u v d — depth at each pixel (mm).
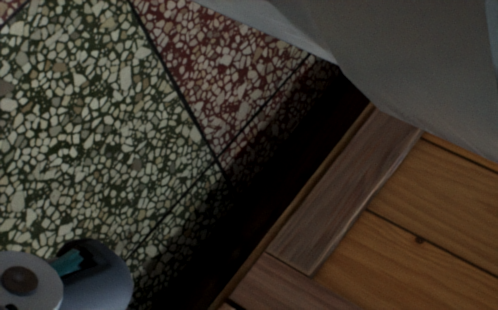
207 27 1132
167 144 1153
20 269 128
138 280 1199
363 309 1064
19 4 962
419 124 180
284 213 1172
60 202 1079
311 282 1095
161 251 1208
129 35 1063
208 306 1206
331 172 1154
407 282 1070
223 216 1259
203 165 1204
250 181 1270
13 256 130
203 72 1152
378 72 168
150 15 1072
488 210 1081
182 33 1110
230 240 1240
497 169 1101
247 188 1269
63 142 1054
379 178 1131
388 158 1140
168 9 1085
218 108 1188
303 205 1145
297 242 1124
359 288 1084
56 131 1043
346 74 176
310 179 1183
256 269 1124
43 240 1082
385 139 1153
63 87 1029
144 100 1107
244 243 1232
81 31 1020
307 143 1273
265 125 1252
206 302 1209
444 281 1058
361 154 1153
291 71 1250
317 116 1288
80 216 1104
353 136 1194
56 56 1011
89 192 1101
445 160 1126
